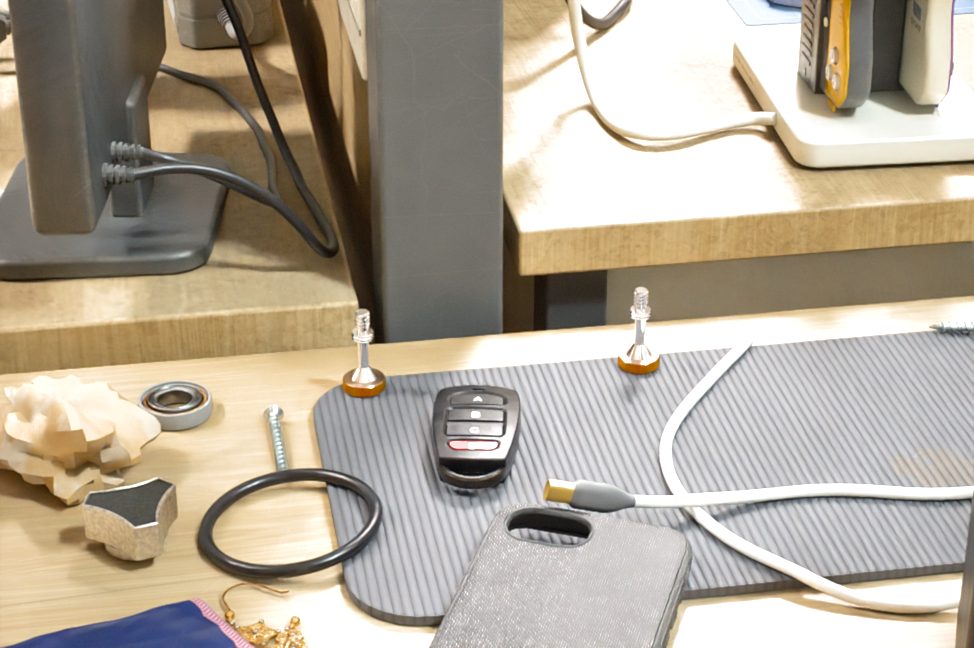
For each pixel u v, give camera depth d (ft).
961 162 3.370
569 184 3.292
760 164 3.362
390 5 2.946
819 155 3.318
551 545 2.528
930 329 3.145
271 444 2.849
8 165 3.604
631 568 2.490
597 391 2.947
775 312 3.195
